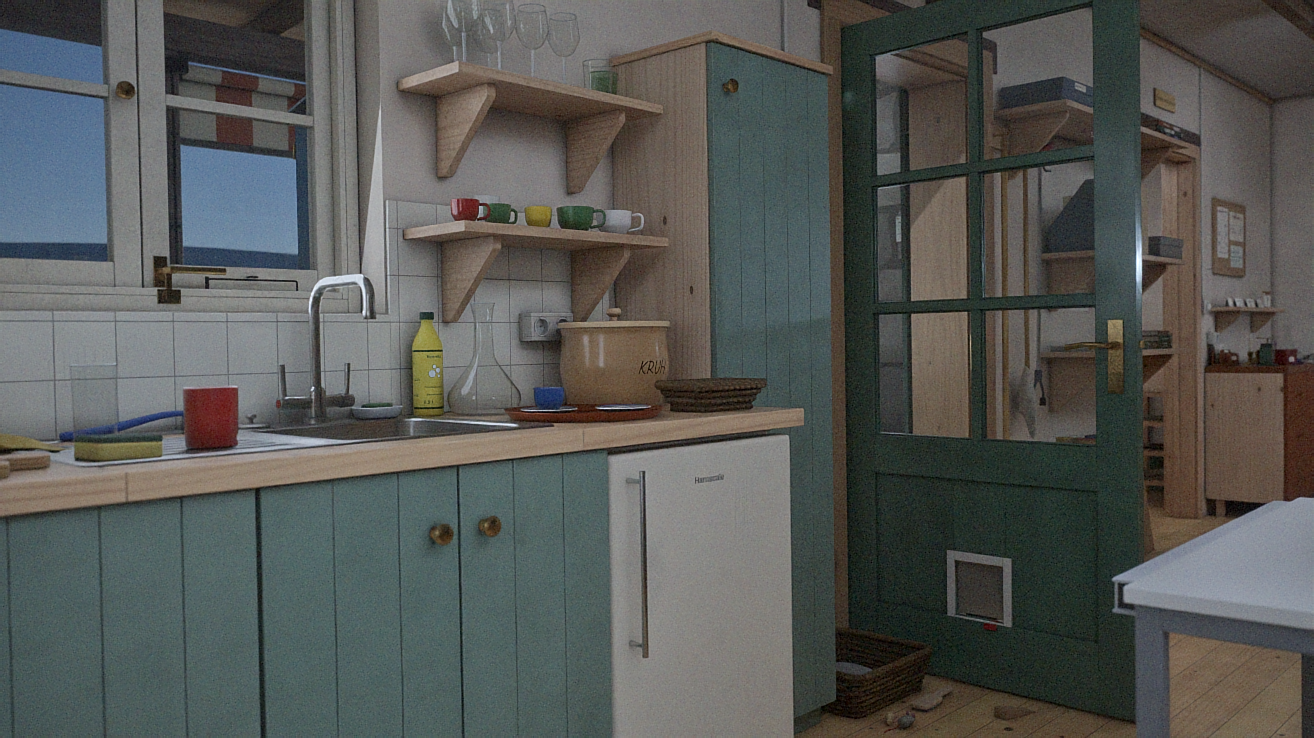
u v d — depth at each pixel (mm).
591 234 2417
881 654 3334
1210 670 3358
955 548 3286
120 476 1322
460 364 2427
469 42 2458
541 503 1827
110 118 2015
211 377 2017
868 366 3483
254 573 1461
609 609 1943
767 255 2698
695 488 2118
